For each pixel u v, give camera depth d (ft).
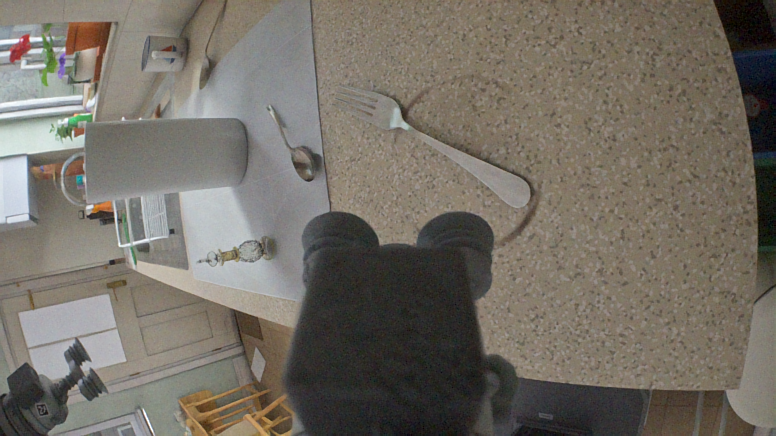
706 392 2.590
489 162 0.812
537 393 3.065
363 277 0.225
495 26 0.740
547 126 0.711
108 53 1.978
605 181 0.649
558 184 0.715
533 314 0.788
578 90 0.652
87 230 5.223
